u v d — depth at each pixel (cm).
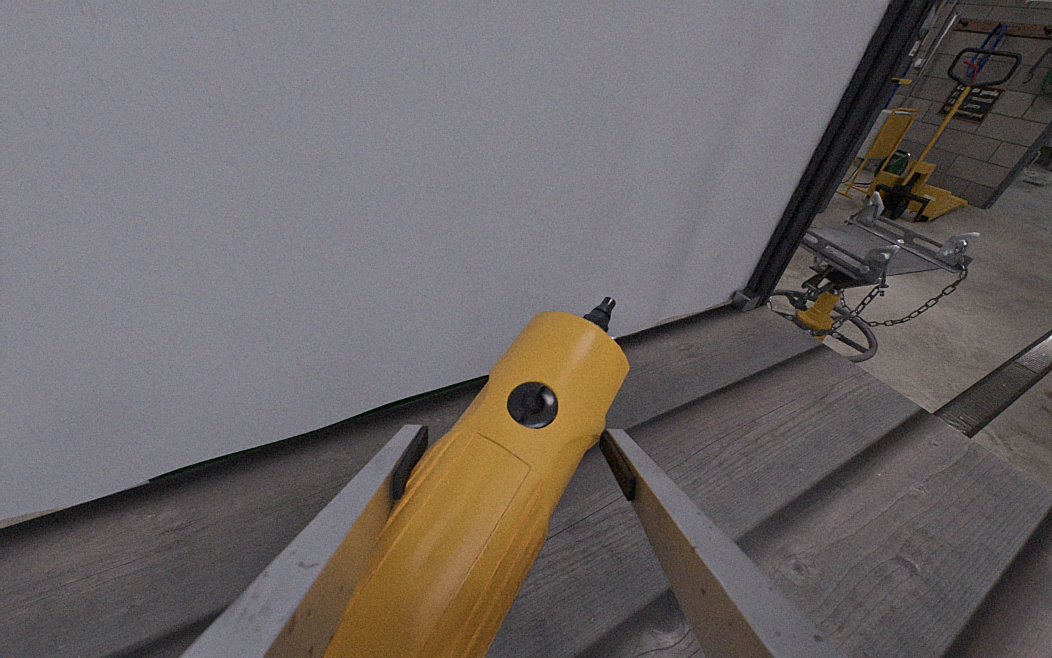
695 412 49.4
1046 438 166.7
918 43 278.5
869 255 89.4
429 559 8.5
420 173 32.0
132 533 32.5
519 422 10.4
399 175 31.4
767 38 41.0
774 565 36.2
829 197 345.5
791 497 41.7
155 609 28.9
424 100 29.1
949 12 409.8
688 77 38.7
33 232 23.3
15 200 22.2
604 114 36.8
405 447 10.7
